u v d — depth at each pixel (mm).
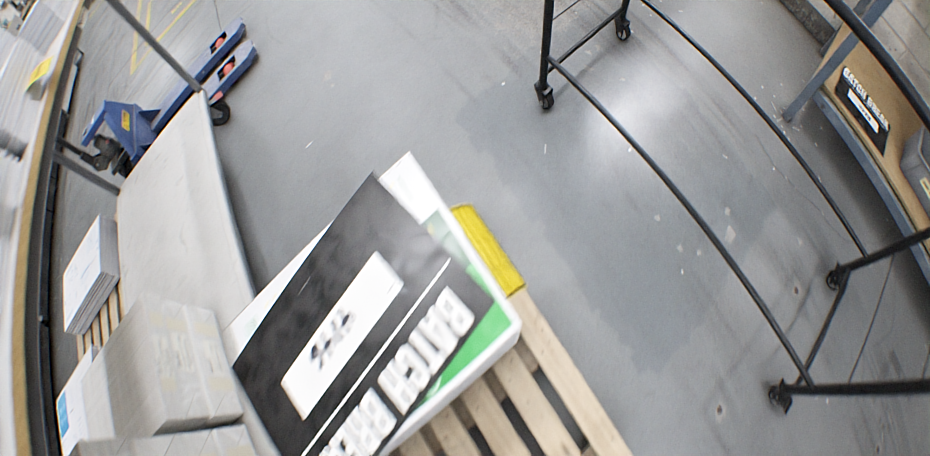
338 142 1276
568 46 1235
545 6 820
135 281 1052
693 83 1111
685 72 1129
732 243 935
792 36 1101
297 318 530
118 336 648
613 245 1005
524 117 1174
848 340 752
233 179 1334
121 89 1903
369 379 485
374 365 490
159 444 520
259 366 517
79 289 1050
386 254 534
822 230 871
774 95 1041
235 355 890
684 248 962
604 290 974
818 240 867
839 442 673
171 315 753
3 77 299
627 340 923
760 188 961
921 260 591
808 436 714
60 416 803
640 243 992
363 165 1225
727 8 1190
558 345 824
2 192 277
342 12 1509
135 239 1114
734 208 962
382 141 1240
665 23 1206
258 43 1582
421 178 562
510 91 1213
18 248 266
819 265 845
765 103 1039
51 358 1328
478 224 732
